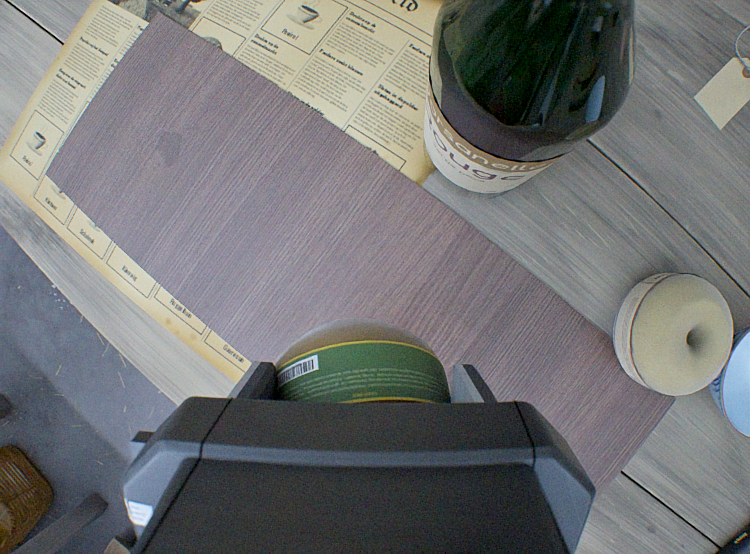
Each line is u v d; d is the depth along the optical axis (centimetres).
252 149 32.5
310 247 32.3
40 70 33.9
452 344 31.8
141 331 33.6
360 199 32.0
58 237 34.0
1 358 127.9
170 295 33.3
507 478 9.2
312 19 32.1
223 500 8.4
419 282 31.9
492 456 9.8
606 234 31.0
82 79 33.6
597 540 31.5
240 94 32.4
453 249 31.7
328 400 16.4
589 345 31.1
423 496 8.8
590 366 31.2
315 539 7.6
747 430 25.9
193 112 32.7
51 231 34.0
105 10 33.3
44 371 126.5
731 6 29.6
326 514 8.2
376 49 31.8
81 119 33.5
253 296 32.7
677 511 31.0
